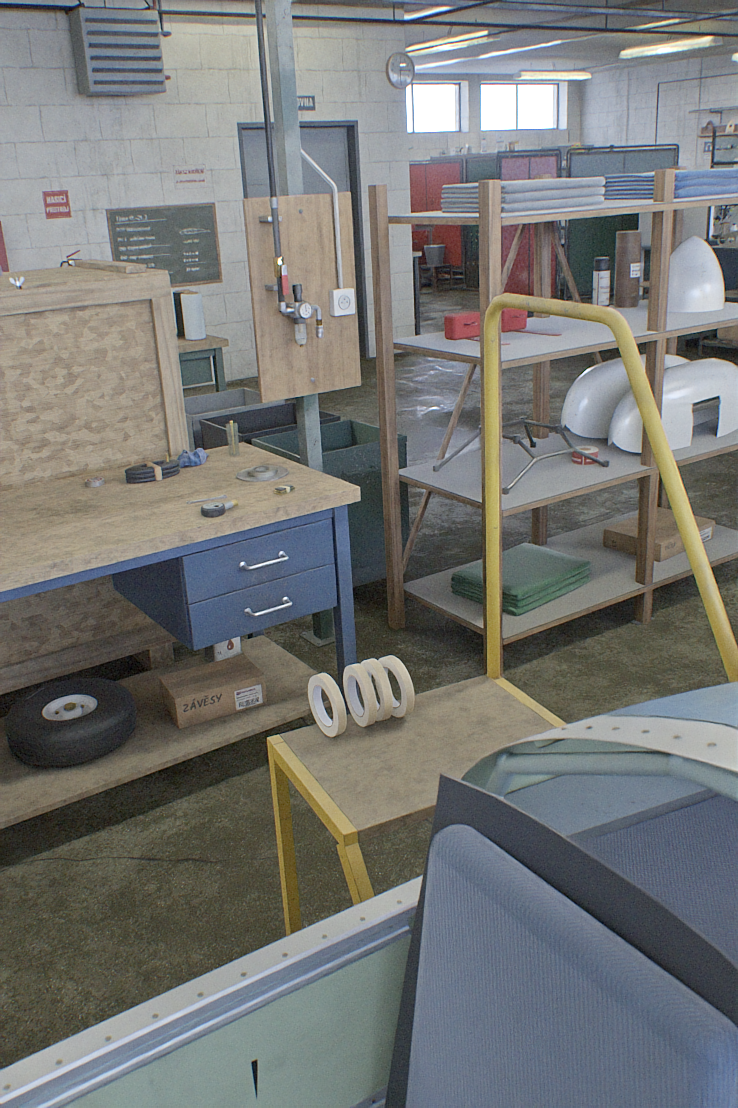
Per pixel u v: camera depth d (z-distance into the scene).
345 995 0.957
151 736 2.910
